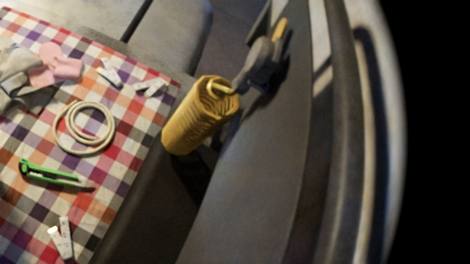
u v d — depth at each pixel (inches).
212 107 23.48
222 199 15.54
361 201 5.67
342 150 6.69
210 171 30.11
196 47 42.16
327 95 15.45
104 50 38.95
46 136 34.35
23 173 32.09
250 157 14.18
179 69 39.99
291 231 7.59
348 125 6.79
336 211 5.95
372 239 7.02
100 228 30.21
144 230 28.08
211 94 18.82
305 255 11.66
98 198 31.45
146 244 27.54
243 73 15.93
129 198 29.97
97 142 33.56
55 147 33.81
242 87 16.53
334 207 6.09
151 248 27.36
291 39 13.55
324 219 6.42
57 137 33.95
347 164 6.27
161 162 30.73
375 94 9.62
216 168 19.57
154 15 43.80
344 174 6.24
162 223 28.26
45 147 33.84
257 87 15.25
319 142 14.90
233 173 15.75
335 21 9.00
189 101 21.26
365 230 7.74
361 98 7.05
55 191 31.89
